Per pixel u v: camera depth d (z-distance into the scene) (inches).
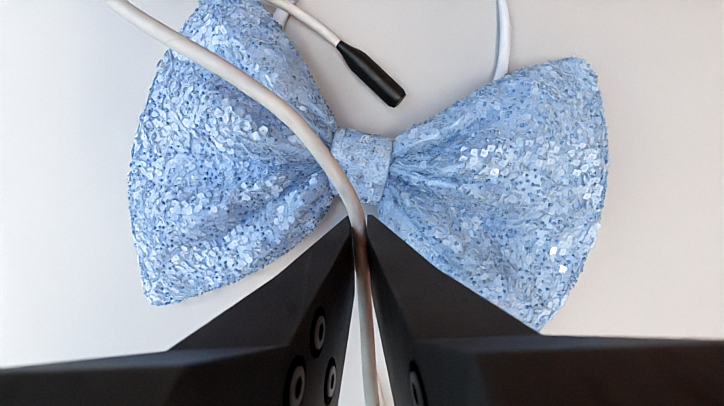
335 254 2.92
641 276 6.00
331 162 3.32
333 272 2.76
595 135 5.35
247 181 5.28
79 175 6.32
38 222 6.36
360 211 3.51
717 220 5.94
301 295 2.31
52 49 6.29
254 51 5.02
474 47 6.03
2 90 6.34
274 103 3.16
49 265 6.37
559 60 5.65
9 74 6.33
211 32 5.40
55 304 6.37
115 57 6.26
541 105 4.99
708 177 5.93
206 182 5.42
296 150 4.86
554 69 5.43
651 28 5.92
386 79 5.76
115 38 6.25
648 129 5.95
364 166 5.14
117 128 6.28
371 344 3.83
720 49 5.89
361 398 6.20
